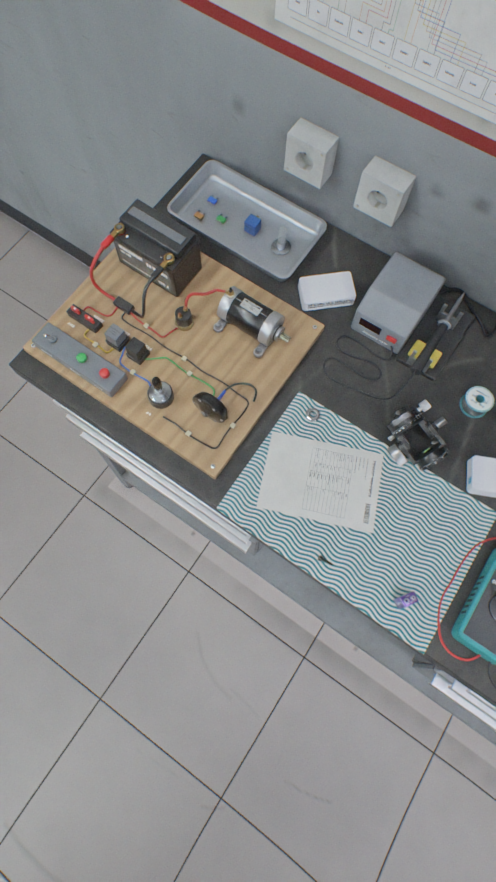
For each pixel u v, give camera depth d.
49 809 1.613
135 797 1.622
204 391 1.061
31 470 1.961
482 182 0.940
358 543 0.979
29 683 1.725
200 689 1.720
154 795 1.624
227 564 1.850
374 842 1.589
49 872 1.567
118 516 1.905
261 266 1.140
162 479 1.200
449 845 1.590
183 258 1.061
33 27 1.314
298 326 1.111
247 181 1.218
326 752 1.663
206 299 1.133
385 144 0.992
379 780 1.639
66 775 1.641
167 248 1.051
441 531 0.987
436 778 1.642
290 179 1.197
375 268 1.181
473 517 0.996
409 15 0.807
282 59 0.981
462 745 1.671
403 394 1.080
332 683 1.728
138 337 1.101
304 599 1.649
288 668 1.742
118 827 1.598
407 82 0.879
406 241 1.142
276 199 1.207
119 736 1.676
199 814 1.608
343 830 1.597
